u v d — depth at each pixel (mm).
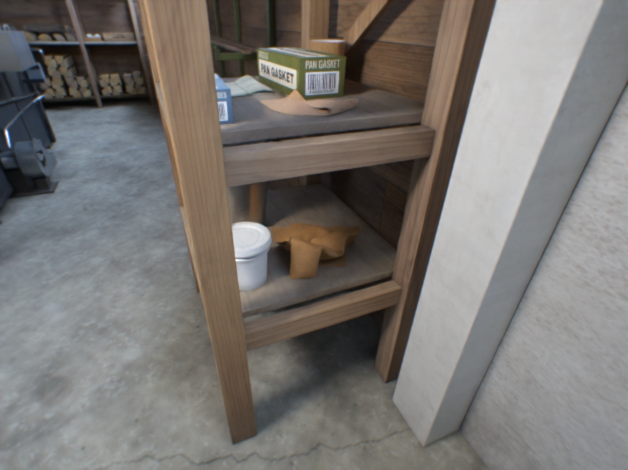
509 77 513
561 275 627
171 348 1221
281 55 833
